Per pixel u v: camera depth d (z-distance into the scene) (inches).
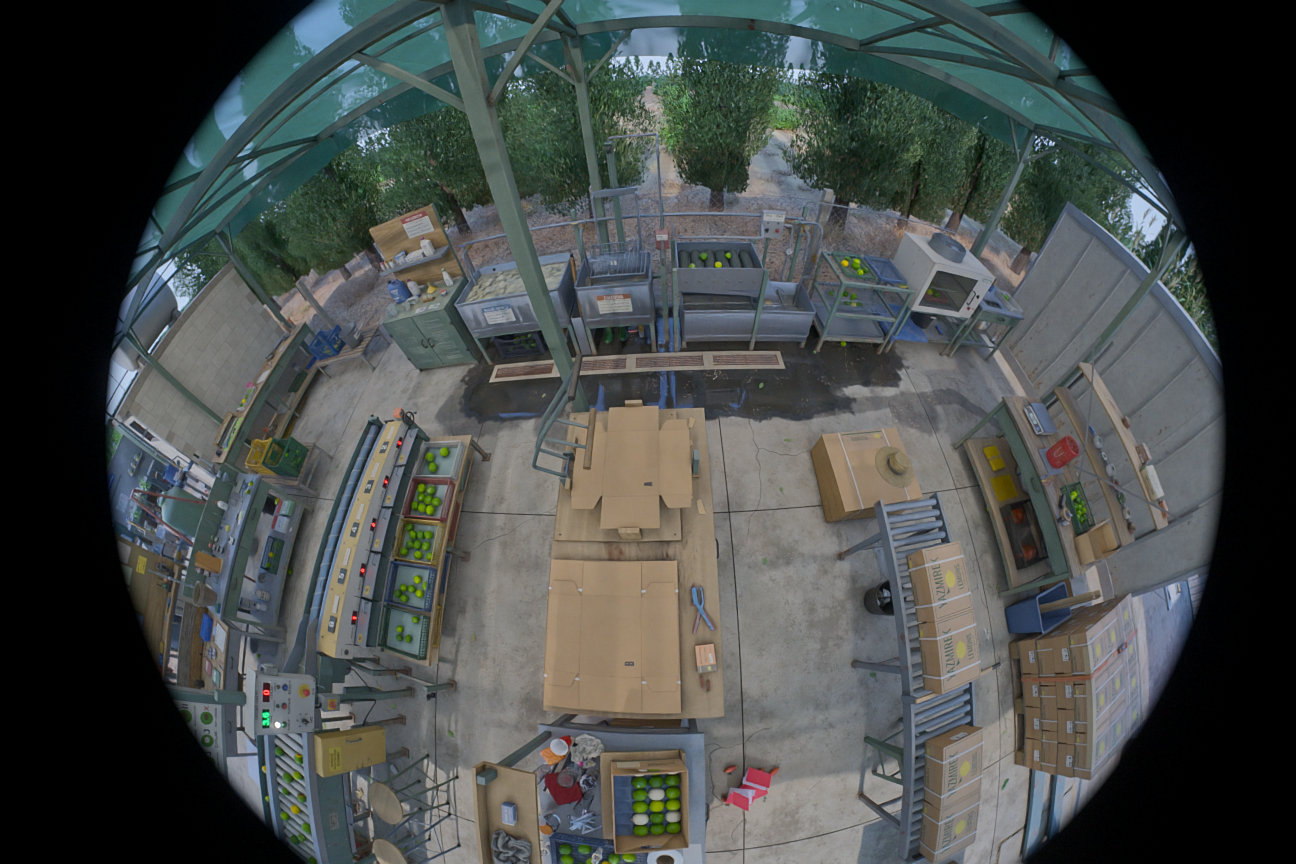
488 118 29.71
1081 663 34.78
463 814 48.45
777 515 97.72
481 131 31.08
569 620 56.51
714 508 99.98
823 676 71.90
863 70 63.52
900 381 123.86
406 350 124.18
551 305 62.13
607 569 61.72
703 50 65.99
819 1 34.72
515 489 105.27
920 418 113.72
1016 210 153.81
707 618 57.04
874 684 68.41
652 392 123.94
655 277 130.15
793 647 77.20
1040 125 45.83
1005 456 93.68
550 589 59.79
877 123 105.19
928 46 38.35
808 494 100.64
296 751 30.04
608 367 131.48
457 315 118.08
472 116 28.87
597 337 141.34
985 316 106.88
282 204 123.52
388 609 70.00
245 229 121.28
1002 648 64.76
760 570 89.40
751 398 120.93
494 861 17.40
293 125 37.92
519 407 123.10
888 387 122.24
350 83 37.54
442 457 95.75
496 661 76.49
